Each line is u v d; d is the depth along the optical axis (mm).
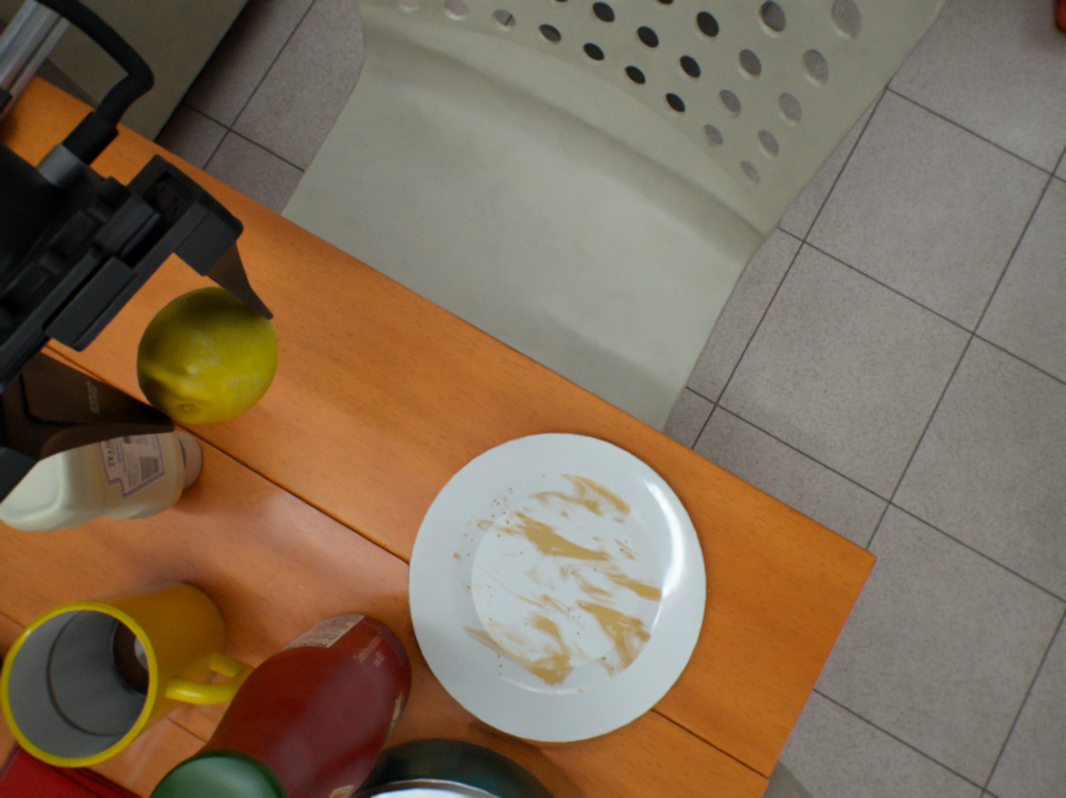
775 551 473
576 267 802
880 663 1175
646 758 457
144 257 208
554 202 810
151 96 1128
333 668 356
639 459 463
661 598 456
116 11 988
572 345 789
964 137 1292
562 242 806
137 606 392
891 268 1261
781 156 650
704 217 781
